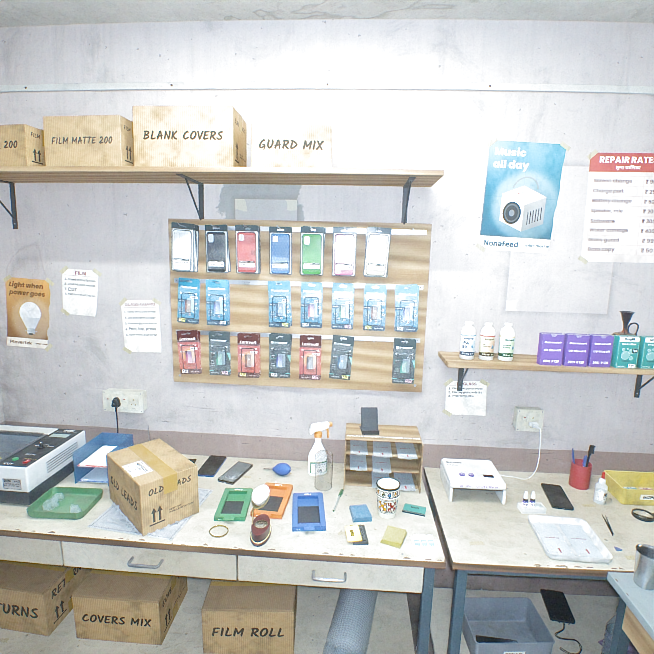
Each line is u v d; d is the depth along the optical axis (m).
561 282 1.729
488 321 1.773
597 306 1.736
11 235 1.839
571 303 1.740
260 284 1.790
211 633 1.573
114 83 1.698
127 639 1.616
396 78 1.644
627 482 1.730
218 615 1.561
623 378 1.776
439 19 1.600
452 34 1.606
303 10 1.567
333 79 1.659
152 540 1.353
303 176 1.538
